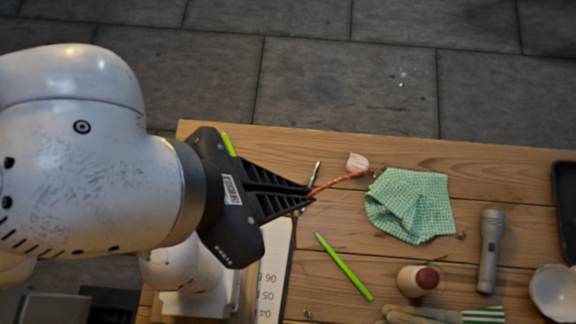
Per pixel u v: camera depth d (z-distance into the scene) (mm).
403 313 726
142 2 2143
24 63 203
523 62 2023
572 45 2061
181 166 244
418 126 1892
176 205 237
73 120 196
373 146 878
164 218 232
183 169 245
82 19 2101
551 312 740
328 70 1998
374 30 2087
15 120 194
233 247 292
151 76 1980
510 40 2071
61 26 2084
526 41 2068
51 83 198
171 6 2135
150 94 1944
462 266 788
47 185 181
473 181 851
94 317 1501
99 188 196
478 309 749
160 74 1984
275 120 1898
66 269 1649
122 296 1529
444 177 839
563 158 871
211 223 291
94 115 203
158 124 1887
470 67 2010
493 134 1880
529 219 822
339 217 821
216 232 292
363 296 767
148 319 750
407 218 792
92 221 193
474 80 1984
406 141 882
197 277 544
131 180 211
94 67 210
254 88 1959
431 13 2129
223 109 1917
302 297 765
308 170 857
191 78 1977
